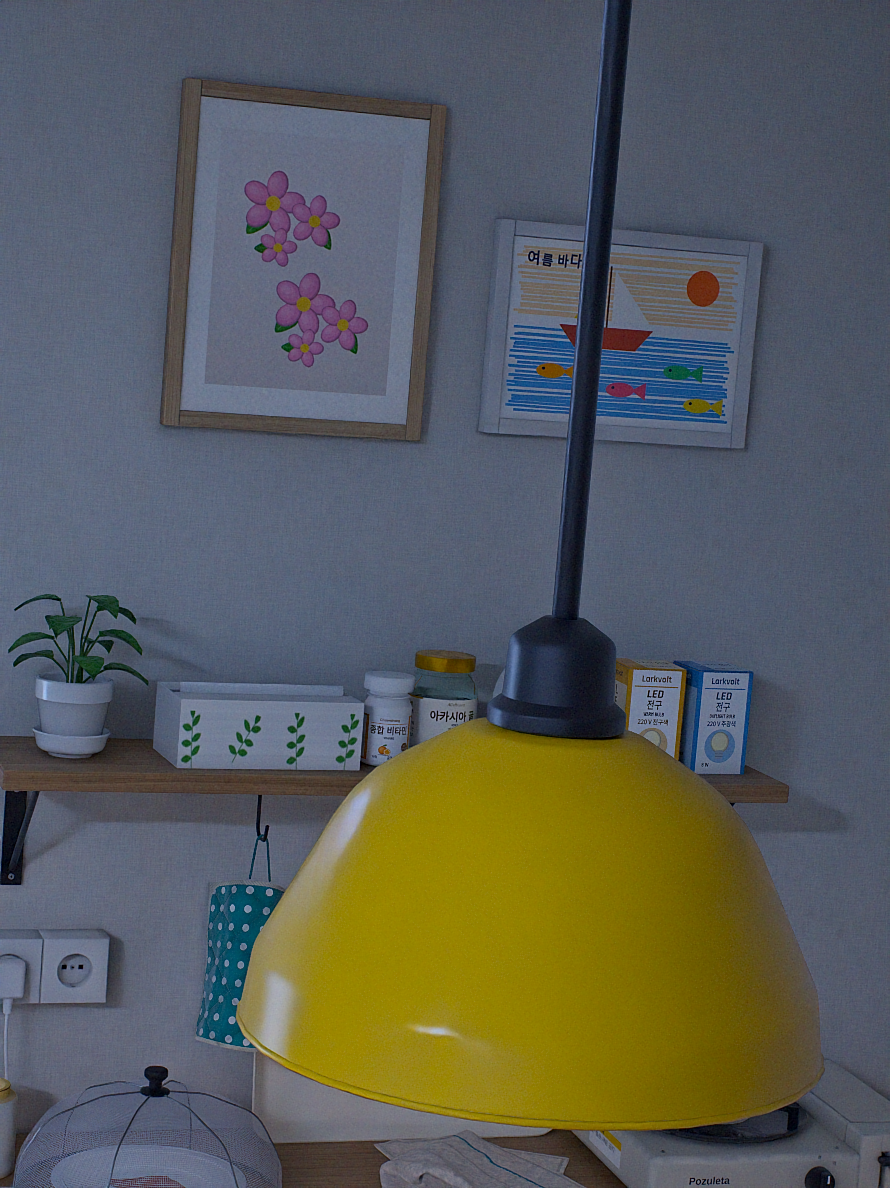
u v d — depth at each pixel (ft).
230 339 9.239
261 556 9.452
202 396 9.237
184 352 9.194
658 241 9.679
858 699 10.298
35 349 9.092
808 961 10.395
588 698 3.025
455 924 2.841
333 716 9.050
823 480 10.114
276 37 9.200
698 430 9.851
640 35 9.622
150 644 9.370
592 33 9.563
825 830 10.335
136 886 9.482
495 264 9.517
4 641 9.204
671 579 9.973
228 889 9.070
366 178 9.310
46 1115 9.015
